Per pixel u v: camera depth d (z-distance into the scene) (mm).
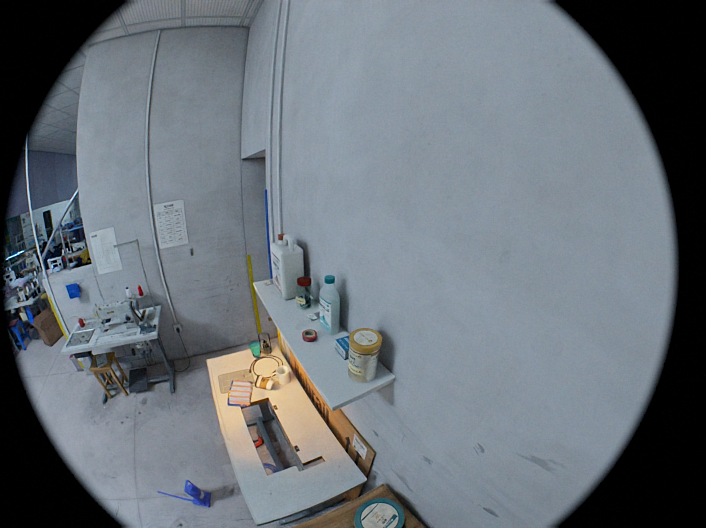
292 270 966
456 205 392
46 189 2680
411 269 521
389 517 558
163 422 1543
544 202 252
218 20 1296
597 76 114
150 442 1298
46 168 2534
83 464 736
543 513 192
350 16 465
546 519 178
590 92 135
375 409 754
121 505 633
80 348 1227
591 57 106
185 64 1433
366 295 690
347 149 638
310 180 870
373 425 786
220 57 1578
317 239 902
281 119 1034
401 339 587
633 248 141
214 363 1485
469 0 206
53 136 1982
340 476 839
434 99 365
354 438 934
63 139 2420
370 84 495
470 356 409
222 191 2136
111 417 1343
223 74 1678
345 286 784
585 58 115
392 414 668
